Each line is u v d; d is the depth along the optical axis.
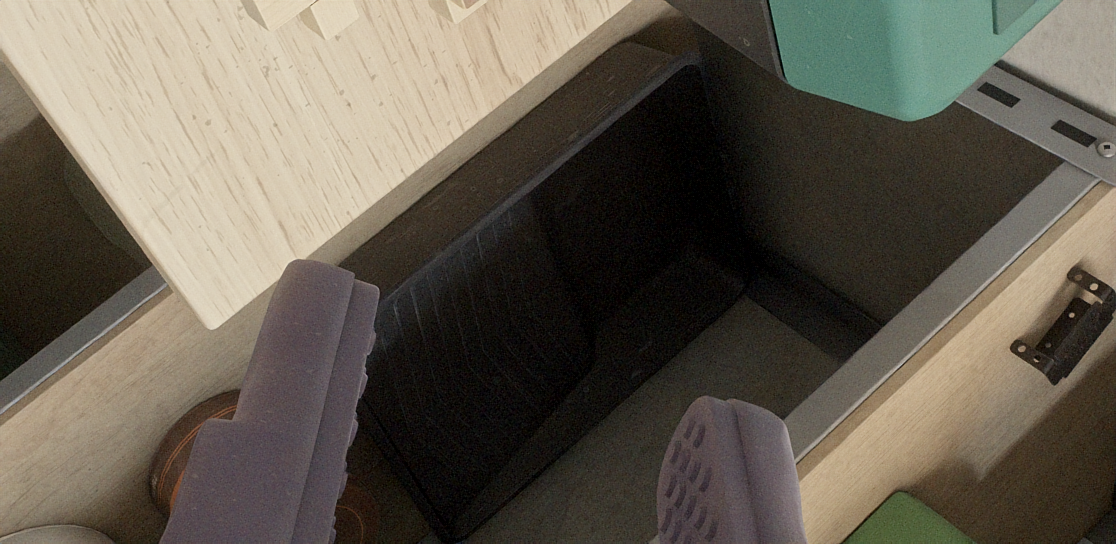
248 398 0.143
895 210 1.056
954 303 0.742
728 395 1.219
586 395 1.167
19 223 1.274
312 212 0.492
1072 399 0.889
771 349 1.236
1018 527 0.950
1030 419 0.860
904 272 1.109
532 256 1.051
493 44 0.505
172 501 0.938
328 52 0.461
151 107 0.429
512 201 0.953
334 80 0.468
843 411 0.720
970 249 0.760
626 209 1.141
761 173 1.192
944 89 0.398
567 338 1.132
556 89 1.022
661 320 1.193
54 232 1.302
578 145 0.966
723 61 1.114
